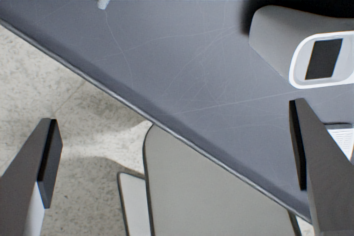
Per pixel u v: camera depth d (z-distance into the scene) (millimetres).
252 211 1307
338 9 476
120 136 1656
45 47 477
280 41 443
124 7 459
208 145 537
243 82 502
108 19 463
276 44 446
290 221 1254
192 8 464
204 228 1351
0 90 1551
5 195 232
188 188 1440
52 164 251
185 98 506
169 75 493
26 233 222
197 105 511
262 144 537
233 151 539
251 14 471
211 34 477
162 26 470
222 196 1381
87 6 457
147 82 495
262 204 1305
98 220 1802
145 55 482
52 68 1533
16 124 1607
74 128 1630
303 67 445
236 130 527
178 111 513
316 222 215
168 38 475
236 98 510
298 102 255
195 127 523
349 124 532
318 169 227
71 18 461
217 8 466
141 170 1722
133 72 489
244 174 560
